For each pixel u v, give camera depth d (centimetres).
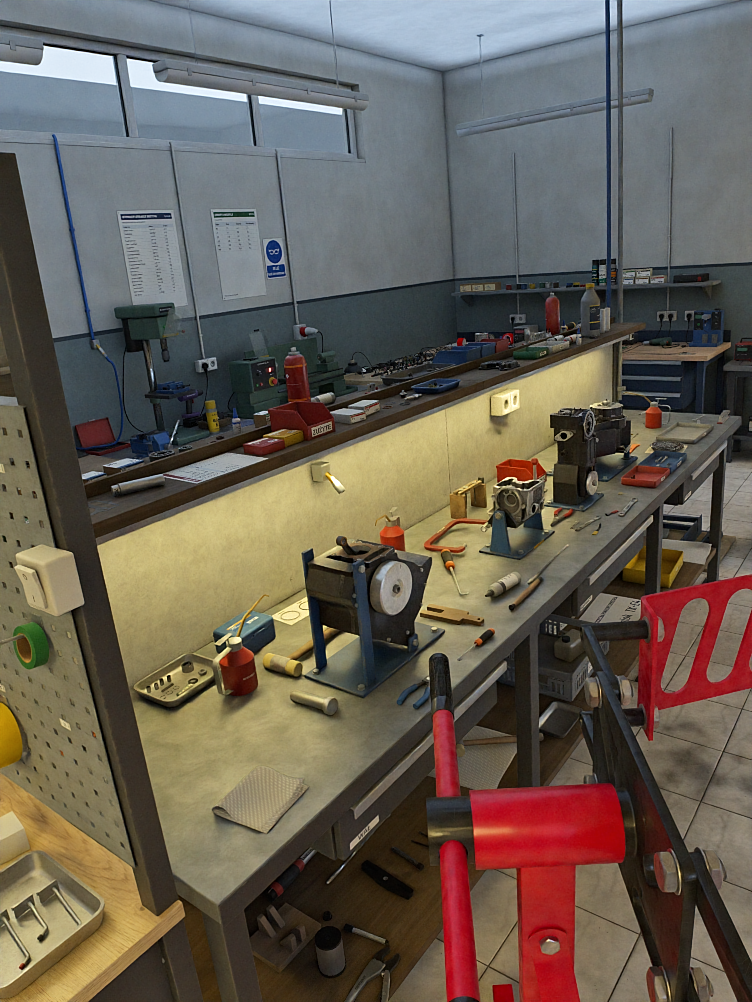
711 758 259.2
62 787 112.0
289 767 136.8
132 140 442.9
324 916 183.3
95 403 437.7
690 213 587.4
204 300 492.5
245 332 524.9
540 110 551.6
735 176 560.1
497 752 240.0
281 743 144.0
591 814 87.4
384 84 612.4
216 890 110.3
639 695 125.6
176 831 123.0
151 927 104.6
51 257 404.5
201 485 157.1
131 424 455.5
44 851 120.7
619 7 337.3
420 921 180.5
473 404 276.0
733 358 601.0
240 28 486.7
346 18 499.2
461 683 159.4
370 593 155.8
